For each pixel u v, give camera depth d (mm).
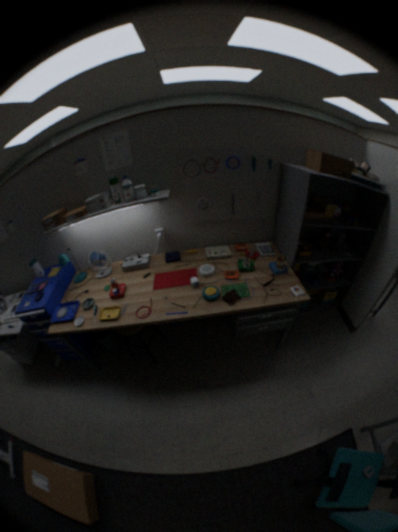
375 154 863
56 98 574
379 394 1234
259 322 1305
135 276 1402
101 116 1795
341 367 1522
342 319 1913
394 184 821
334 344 1707
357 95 784
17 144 959
